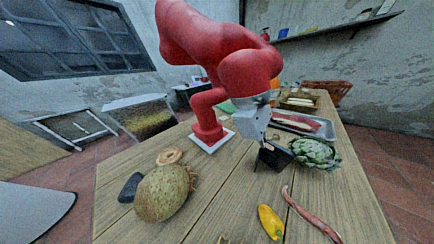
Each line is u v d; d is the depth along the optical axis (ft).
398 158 2.760
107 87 4.638
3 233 1.651
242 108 0.569
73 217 2.215
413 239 1.567
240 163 1.046
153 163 1.147
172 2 0.506
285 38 3.534
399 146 3.101
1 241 1.646
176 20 0.503
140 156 1.265
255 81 0.428
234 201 0.756
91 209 2.321
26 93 3.294
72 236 1.943
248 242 0.575
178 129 1.777
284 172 0.920
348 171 0.877
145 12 4.708
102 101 4.676
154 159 1.200
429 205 1.887
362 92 3.584
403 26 2.523
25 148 3.404
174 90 7.213
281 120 1.551
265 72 0.436
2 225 1.643
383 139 3.404
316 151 0.736
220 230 0.628
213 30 0.449
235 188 0.836
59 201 2.259
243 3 4.001
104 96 4.668
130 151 1.367
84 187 2.818
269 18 3.934
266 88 0.469
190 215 0.706
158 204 0.573
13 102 3.190
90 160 3.752
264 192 0.791
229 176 0.933
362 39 2.974
